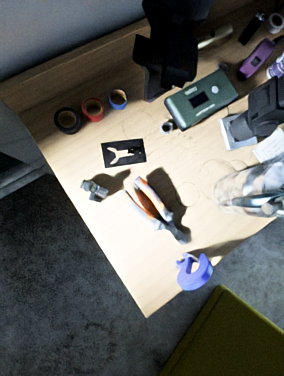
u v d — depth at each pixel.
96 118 0.384
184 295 1.194
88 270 1.120
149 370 1.123
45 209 1.113
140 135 0.412
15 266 1.063
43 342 1.051
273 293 1.288
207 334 1.030
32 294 1.063
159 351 1.141
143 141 0.410
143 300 0.383
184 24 0.154
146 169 0.407
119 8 0.331
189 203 0.416
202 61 0.452
